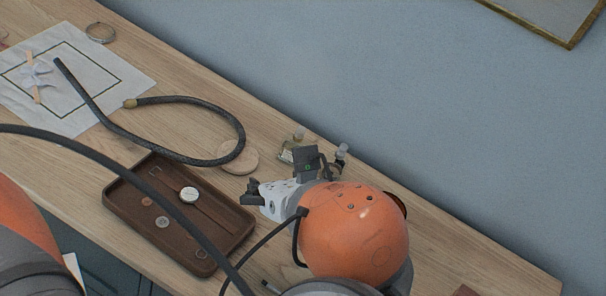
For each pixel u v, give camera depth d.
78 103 1.218
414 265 1.184
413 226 1.249
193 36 1.399
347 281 0.569
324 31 1.215
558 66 1.028
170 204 0.352
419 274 1.173
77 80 1.240
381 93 1.238
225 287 0.699
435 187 1.318
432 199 1.342
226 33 1.344
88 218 1.056
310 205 0.725
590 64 1.000
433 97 1.184
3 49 1.258
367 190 0.688
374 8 1.131
